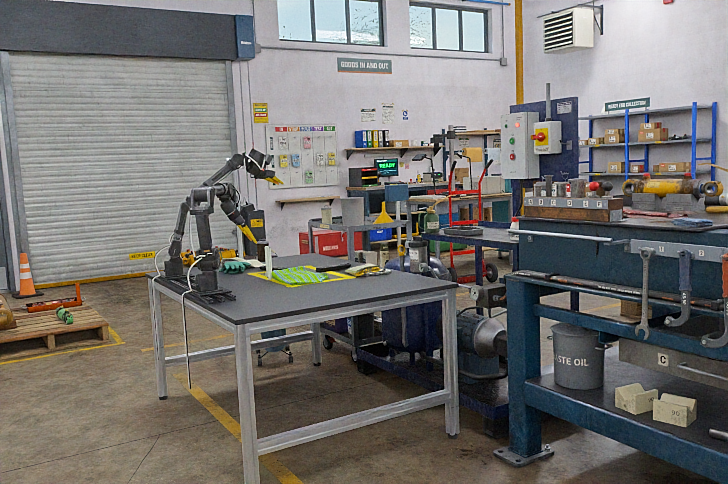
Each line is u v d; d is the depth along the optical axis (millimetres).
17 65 7100
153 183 7905
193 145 8124
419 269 3372
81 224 7518
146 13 7566
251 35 8185
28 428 3268
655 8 8622
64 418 3382
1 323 4576
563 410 2465
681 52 8373
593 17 9457
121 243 7752
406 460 2733
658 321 2519
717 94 8027
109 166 7634
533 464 2647
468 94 10307
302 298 2665
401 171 9785
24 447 3039
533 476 2547
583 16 9078
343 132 9232
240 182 8522
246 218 8452
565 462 2651
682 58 8370
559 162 3104
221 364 4202
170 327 5268
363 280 3014
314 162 9018
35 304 5454
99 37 7333
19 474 2763
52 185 7342
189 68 8048
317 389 3651
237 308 2529
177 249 3180
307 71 8873
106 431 3186
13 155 7082
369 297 2625
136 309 6028
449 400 2886
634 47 8950
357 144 9275
